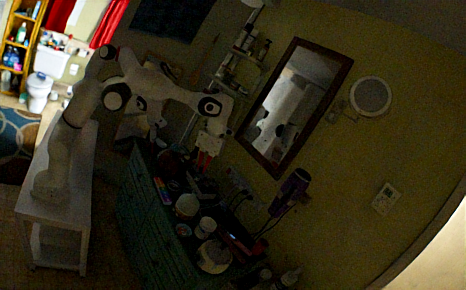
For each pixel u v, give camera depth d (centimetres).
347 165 85.0
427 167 59.8
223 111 94.0
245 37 135.5
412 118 67.7
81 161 106.4
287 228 97.9
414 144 65.5
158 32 141.4
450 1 37.3
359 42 89.1
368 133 80.9
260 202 108.6
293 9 121.6
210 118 96.0
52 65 197.3
